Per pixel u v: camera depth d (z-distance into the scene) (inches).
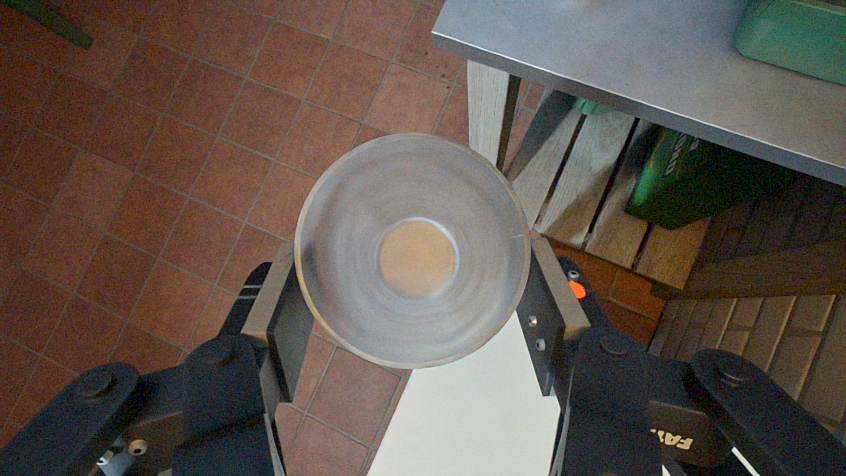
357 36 51.95
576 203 38.47
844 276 21.03
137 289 51.42
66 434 2.64
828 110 12.30
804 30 10.97
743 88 12.66
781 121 12.42
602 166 38.59
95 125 54.91
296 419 47.14
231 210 51.20
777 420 2.68
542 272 4.04
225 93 53.20
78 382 2.97
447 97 49.63
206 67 53.98
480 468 12.67
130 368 3.06
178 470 2.24
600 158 38.70
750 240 33.97
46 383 51.33
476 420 12.85
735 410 2.73
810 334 24.31
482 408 12.87
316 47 52.43
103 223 53.05
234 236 50.72
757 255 28.61
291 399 3.86
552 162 39.20
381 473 13.00
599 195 38.31
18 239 54.25
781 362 25.36
